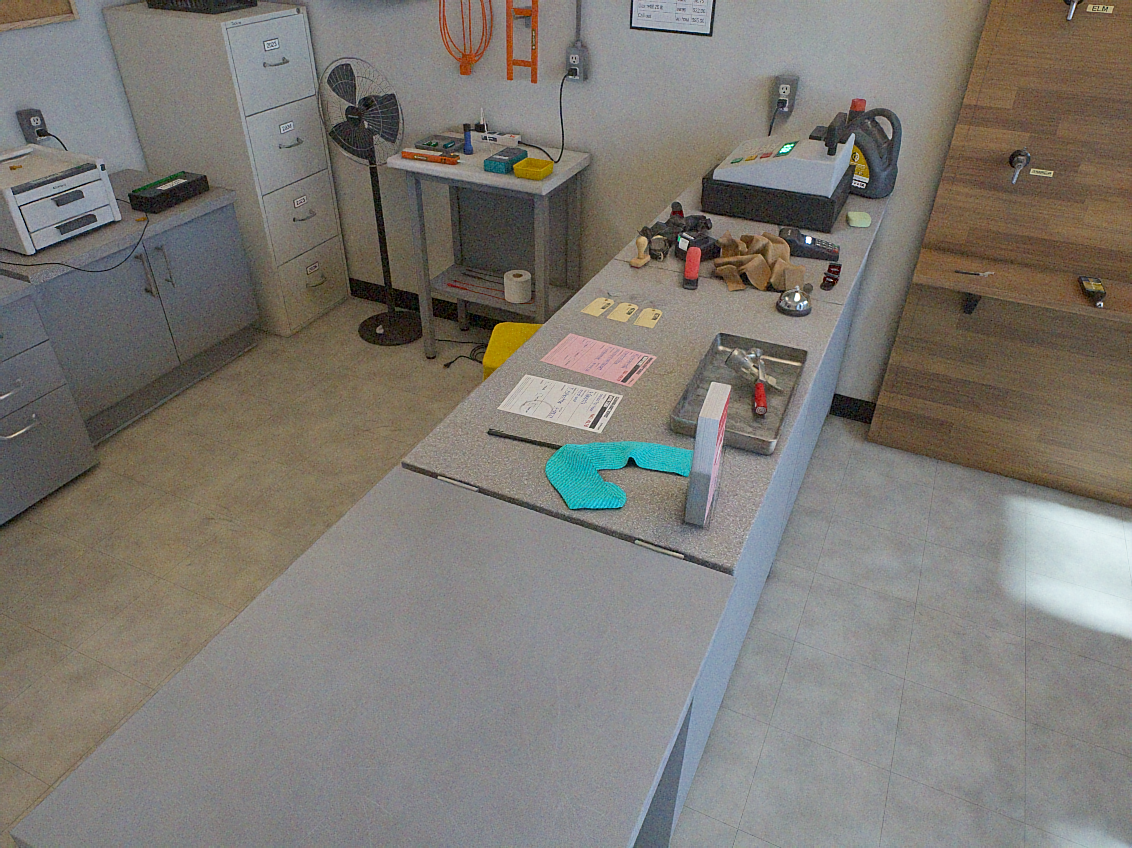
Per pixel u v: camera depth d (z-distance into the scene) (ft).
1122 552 8.672
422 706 3.370
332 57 11.133
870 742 6.751
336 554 4.090
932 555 8.587
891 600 8.054
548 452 4.818
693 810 6.244
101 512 8.929
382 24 10.545
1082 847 6.058
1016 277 8.145
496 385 5.417
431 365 11.607
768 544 6.960
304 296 12.291
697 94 9.308
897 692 7.163
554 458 4.744
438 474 4.653
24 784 6.329
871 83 8.490
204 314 10.698
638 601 3.865
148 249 9.665
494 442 4.891
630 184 10.245
